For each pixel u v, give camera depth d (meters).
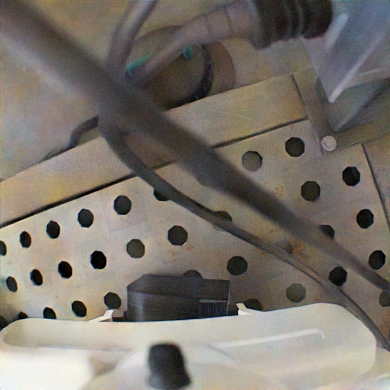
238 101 0.289
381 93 0.181
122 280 0.271
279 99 0.289
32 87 1.180
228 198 0.280
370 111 0.229
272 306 0.270
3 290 0.266
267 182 0.282
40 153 1.149
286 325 0.160
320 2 0.095
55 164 0.281
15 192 0.277
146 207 0.278
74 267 0.271
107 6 1.223
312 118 0.281
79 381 0.096
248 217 0.278
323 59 0.127
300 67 1.194
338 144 0.279
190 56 0.751
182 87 0.758
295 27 0.102
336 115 0.257
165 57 0.111
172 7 1.220
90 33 1.207
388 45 0.096
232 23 0.101
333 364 0.117
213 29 0.102
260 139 0.286
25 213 0.276
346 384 0.114
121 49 0.084
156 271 0.272
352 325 0.149
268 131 0.294
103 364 0.109
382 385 0.106
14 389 0.088
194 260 0.274
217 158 0.060
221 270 0.273
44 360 0.094
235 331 0.156
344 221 0.279
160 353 0.064
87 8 1.223
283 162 0.284
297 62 1.196
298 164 0.284
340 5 0.093
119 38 0.081
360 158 0.285
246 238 0.233
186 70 0.757
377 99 0.194
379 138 0.287
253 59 1.195
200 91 0.793
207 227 0.277
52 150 1.151
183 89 0.759
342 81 0.117
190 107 0.288
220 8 0.100
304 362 0.118
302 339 0.146
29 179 0.279
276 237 0.277
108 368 0.109
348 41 0.099
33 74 1.187
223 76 0.844
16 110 1.169
